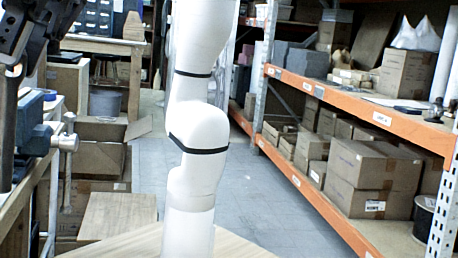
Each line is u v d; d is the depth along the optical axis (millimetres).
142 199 1715
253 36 6074
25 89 825
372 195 2307
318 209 2555
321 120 3502
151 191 2885
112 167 1899
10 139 369
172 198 812
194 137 766
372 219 2339
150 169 3288
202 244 830
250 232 2476
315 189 2673
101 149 1890
